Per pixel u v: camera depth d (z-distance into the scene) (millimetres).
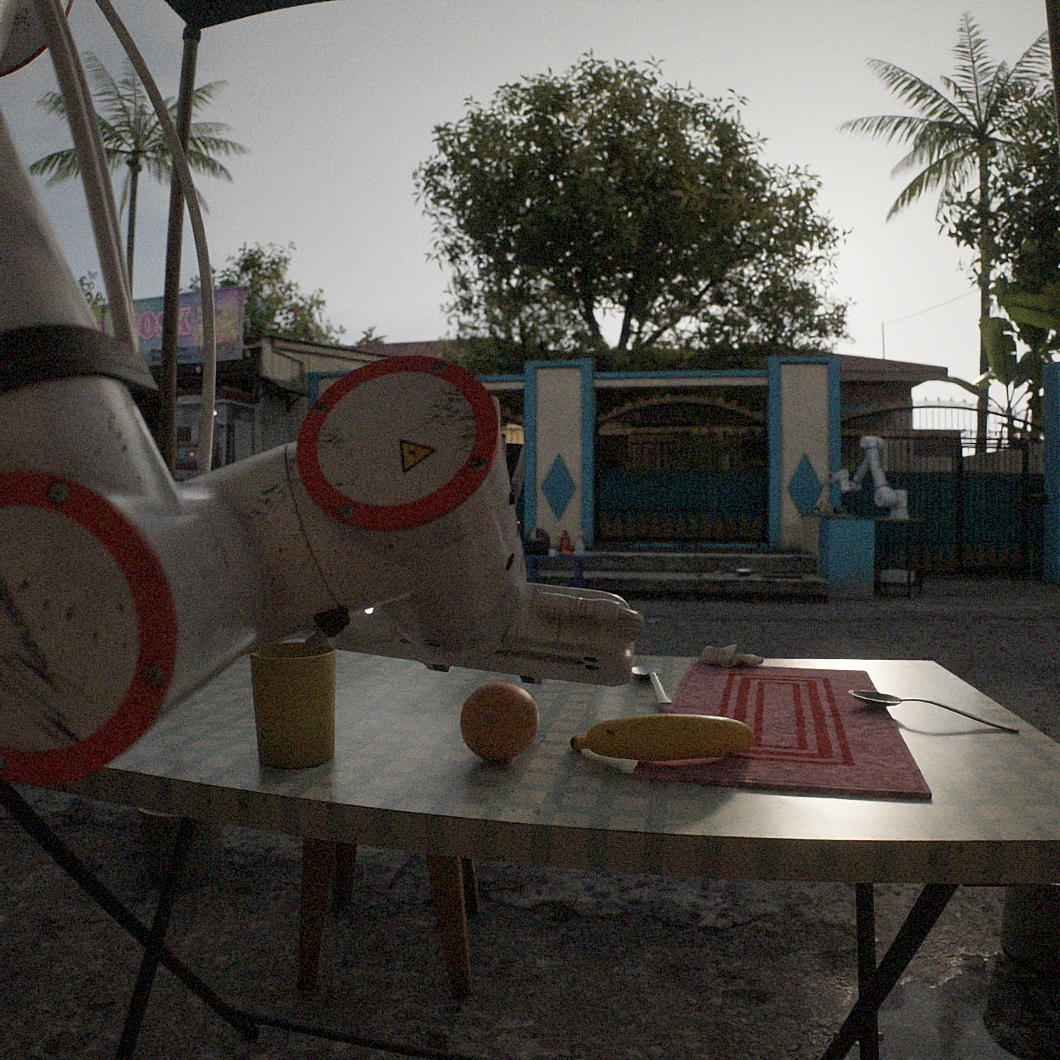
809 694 826
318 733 617
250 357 8753
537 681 514
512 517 333
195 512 230
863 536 6831
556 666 448
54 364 188
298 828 547
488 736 616
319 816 542
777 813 513
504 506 312
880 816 496
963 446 8397
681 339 9432
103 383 205
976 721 703
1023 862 436
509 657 448
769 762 609
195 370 8925
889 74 15996
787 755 625
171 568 184
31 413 183
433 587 316
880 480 7122
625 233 9473
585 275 10986
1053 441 7890
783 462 8509
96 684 174
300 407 9512
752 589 7071
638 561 7903
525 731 618
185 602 187
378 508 272
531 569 6898
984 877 442
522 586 387
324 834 542
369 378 302
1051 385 7891
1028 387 12100
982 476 8384
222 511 260
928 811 497
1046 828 450
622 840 494
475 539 300
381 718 764
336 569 289
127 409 212
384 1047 1045
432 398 294
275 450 306
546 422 9091
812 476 8412
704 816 515
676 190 9309
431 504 271
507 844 512
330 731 630
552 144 9261
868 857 459
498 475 292
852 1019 702
